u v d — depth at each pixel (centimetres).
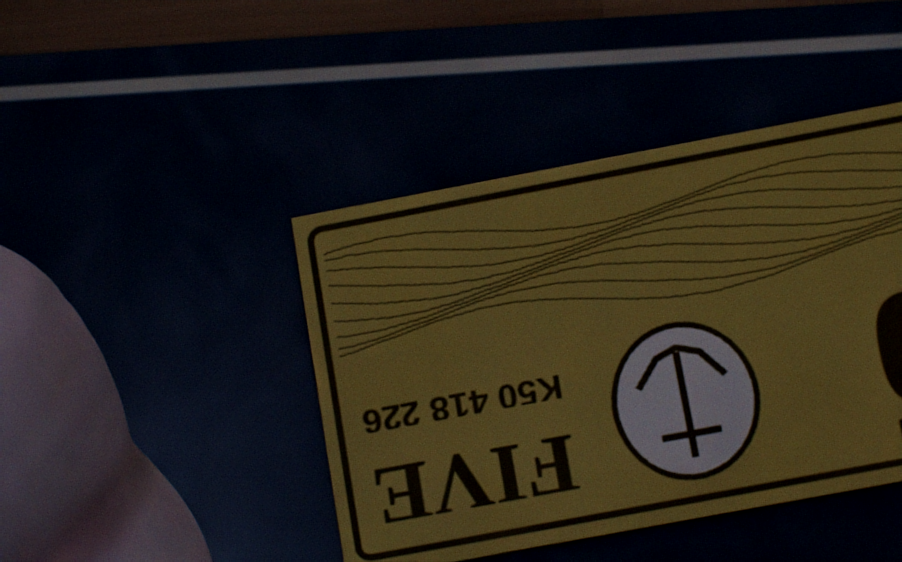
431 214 42.2
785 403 40.6
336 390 41.6
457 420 41.2
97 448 10.0
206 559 10.6
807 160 41.6
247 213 42.6
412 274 41.9
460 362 41.5
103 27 43.9
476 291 41.7
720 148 41.8
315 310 42.0
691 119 42.1
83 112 43.5
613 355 41.2
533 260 41.7
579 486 40.7
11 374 9.6
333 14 43.4
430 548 40.8
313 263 42.2
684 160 41.9
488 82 42.7
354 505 41.1
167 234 42.7
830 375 40.7
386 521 41.0
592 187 41.9
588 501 40.6
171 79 43.4
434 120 42.6
